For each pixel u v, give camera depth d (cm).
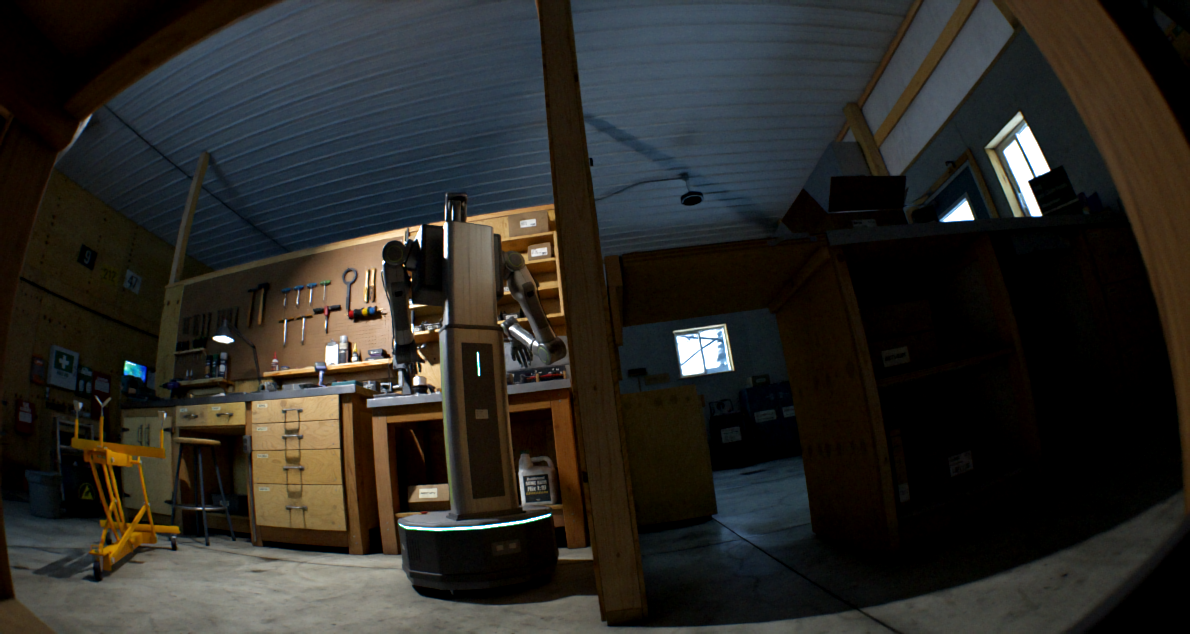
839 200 145.5
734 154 552.1
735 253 127.1
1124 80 18.1
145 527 147.6
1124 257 123.3
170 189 406.0
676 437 243.5
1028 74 205.9
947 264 151.0
